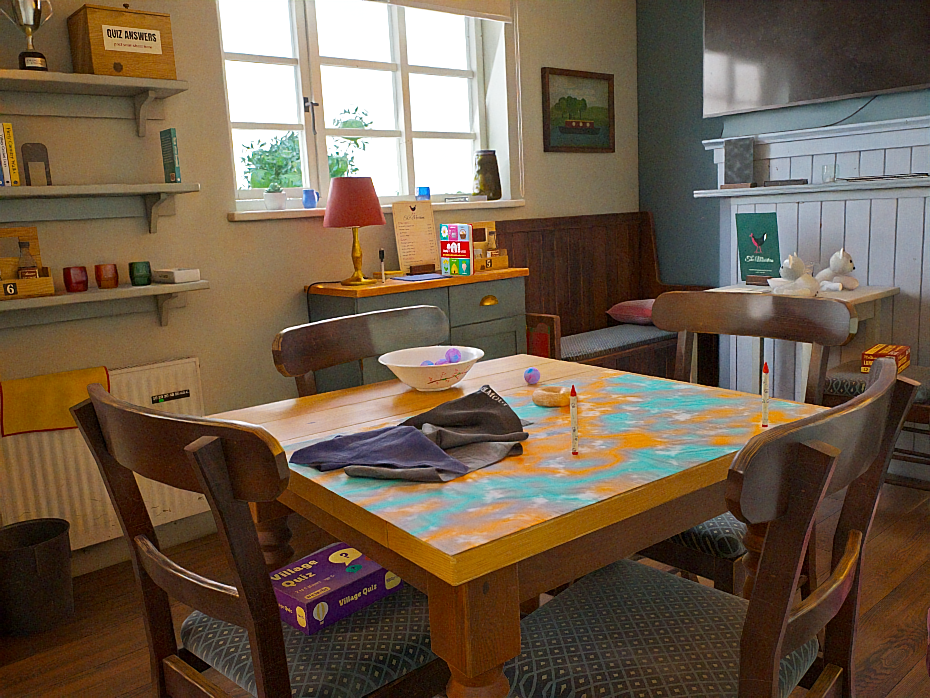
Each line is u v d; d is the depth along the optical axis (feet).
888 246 10.112
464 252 10.284
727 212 12.200
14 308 7.417
